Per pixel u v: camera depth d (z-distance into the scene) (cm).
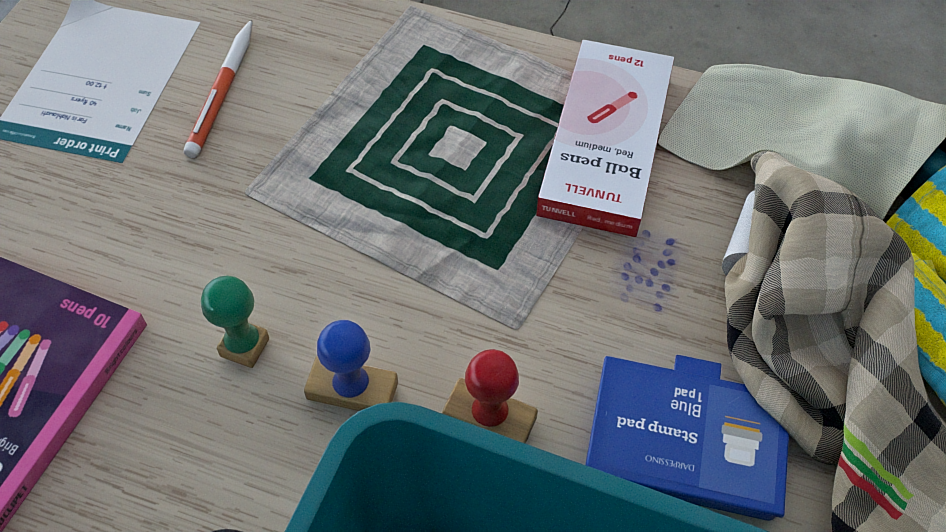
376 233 66.0
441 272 64.5
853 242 57.5
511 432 56.7
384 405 44.0
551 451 57.7
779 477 55.2
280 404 59.2
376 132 71.0
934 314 58.7
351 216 66.9
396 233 66.0
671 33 212.2
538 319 62.7
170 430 58.2
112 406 59.0
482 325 62.4
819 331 60.1
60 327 60.3
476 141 70.5
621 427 56.8
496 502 46.5
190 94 73.1
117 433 58.1
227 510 55.6
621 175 66.2
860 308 59.3
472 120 71.5
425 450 45.2
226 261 64.9
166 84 73.6
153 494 56.1
